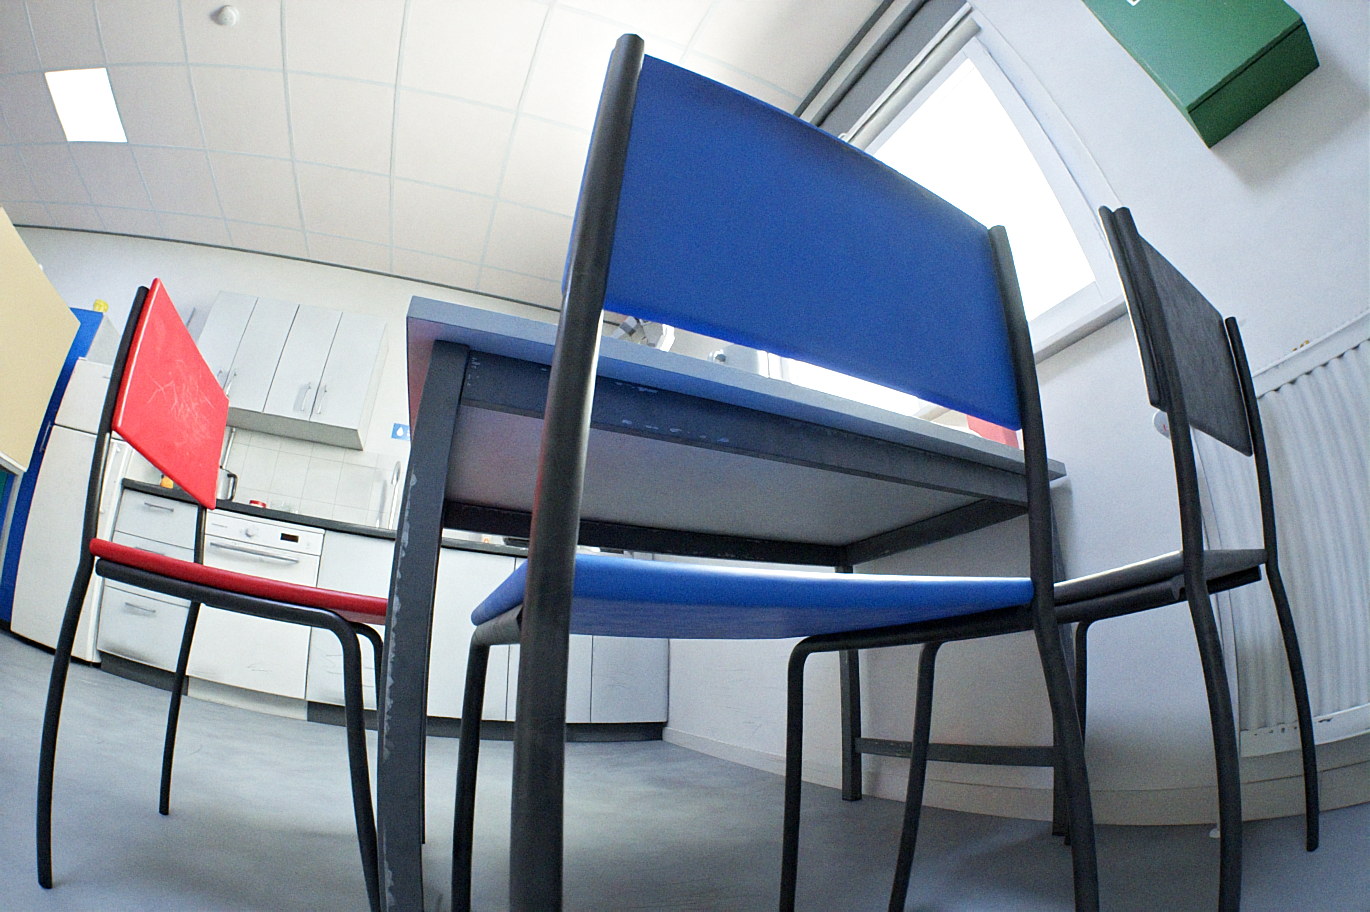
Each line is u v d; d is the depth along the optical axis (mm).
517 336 550
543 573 225
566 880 746
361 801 446
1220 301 673
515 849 172
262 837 635
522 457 868
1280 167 512
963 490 838
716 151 349
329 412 2532
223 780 844
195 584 451
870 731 1346
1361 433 367
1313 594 414
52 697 300
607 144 286
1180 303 469
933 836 868
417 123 2208
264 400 2387
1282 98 466
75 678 1128
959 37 1361
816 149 397
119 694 1208
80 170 1807
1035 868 600
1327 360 426
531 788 184
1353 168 357
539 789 184
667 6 1754
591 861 848
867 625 493
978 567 1155
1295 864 240
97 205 2106
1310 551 433
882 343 374
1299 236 500
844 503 1106
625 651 2531
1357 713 284
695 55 1971
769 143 374
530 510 1166
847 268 376
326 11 1553
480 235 2991
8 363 1190
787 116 393
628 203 309
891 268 399
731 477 952
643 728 2479
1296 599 440
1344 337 394
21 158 1474
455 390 534
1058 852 632
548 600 223
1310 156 443
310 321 2630
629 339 1231
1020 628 395
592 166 284
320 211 2655
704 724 2180
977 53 1302
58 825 315
